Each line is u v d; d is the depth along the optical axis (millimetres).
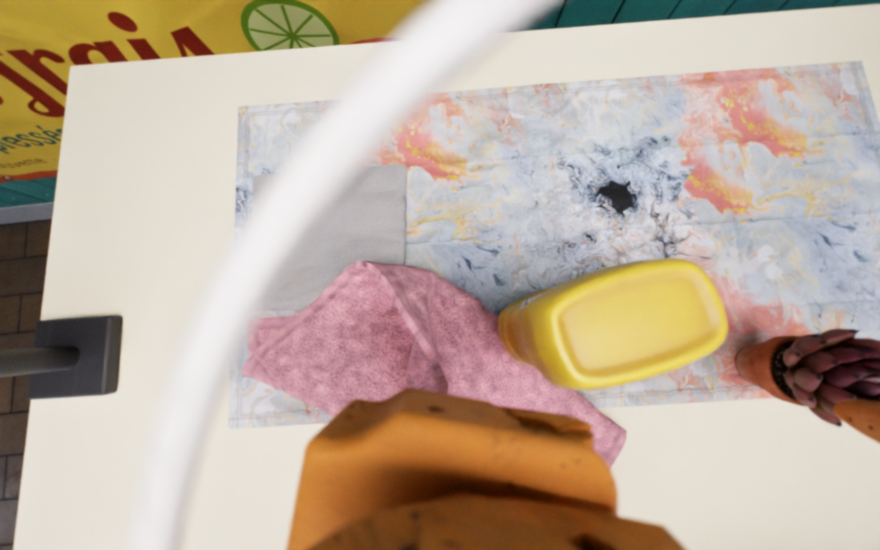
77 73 314
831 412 192
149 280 282
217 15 506
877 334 259
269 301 272
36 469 262
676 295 125
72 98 311
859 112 286
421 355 196
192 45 548
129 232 289
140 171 298
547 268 274
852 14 301
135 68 313
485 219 281
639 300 126
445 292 237
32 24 489
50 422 267
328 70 308
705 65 298
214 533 251
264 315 274
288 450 259
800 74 293
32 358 232
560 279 272
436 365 166
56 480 260
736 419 253
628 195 281
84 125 306
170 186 295
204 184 294
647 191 281
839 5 608
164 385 269
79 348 263
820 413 201
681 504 246
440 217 283
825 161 281
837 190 277
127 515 255
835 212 274
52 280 285
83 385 259
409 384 194
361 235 277
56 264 287
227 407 265
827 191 277
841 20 301
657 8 576
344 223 280
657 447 252
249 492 255
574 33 306
